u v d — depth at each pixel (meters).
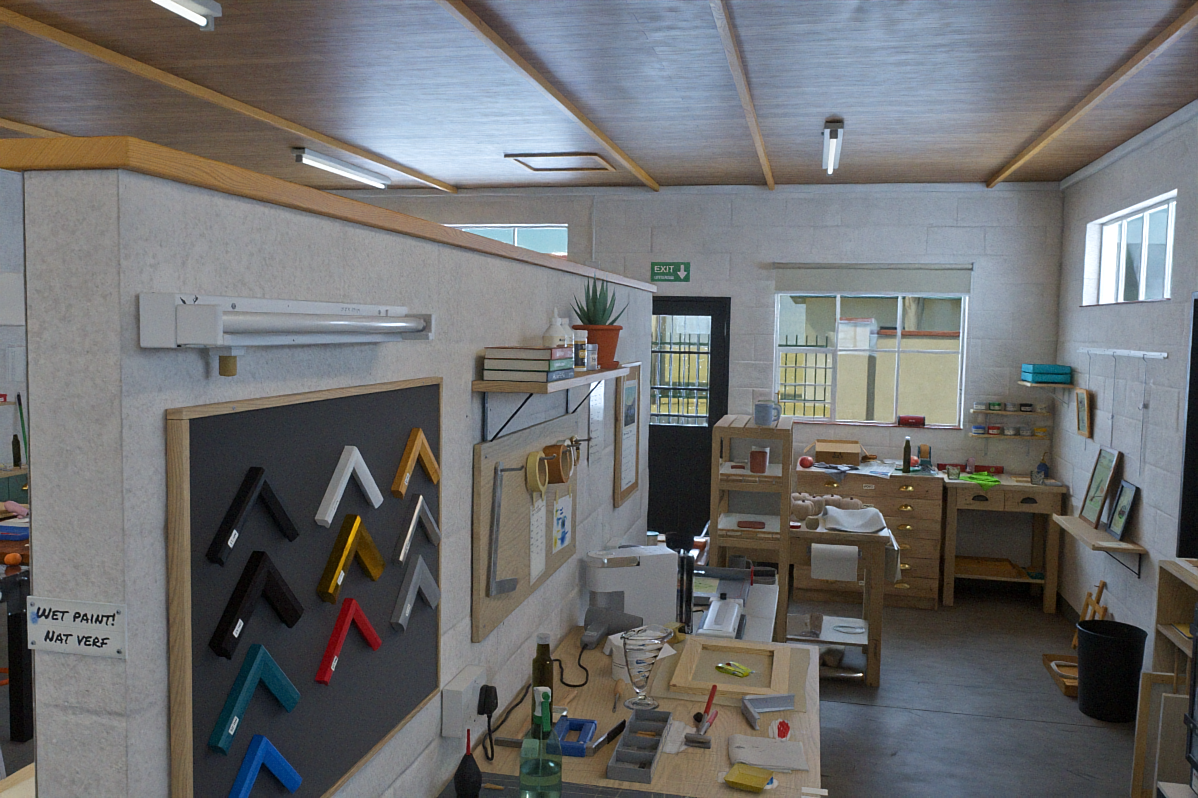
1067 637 6.002
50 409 1.079
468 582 2.145
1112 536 5.218
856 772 4.113
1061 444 6.679
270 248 1.323
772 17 3.342
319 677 1.438
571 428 2.934
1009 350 6.962
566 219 7.582
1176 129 4.723
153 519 1.105
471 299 2.108
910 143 5.531
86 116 5.214
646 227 7.456
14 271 7.030
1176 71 3.921
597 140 5.382
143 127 5.488
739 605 3.486
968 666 5.447
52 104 4.933
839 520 5.185
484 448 2.156
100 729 1.092
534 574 2.581
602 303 2.854
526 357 2.111
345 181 7.465
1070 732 4.567
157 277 1.098
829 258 7.184
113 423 1.063
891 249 7.089
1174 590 3.703
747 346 7.352
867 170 6.490
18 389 7.101
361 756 1.602
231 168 1.203
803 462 6.688
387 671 1.692
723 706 2.458
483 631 2.191
